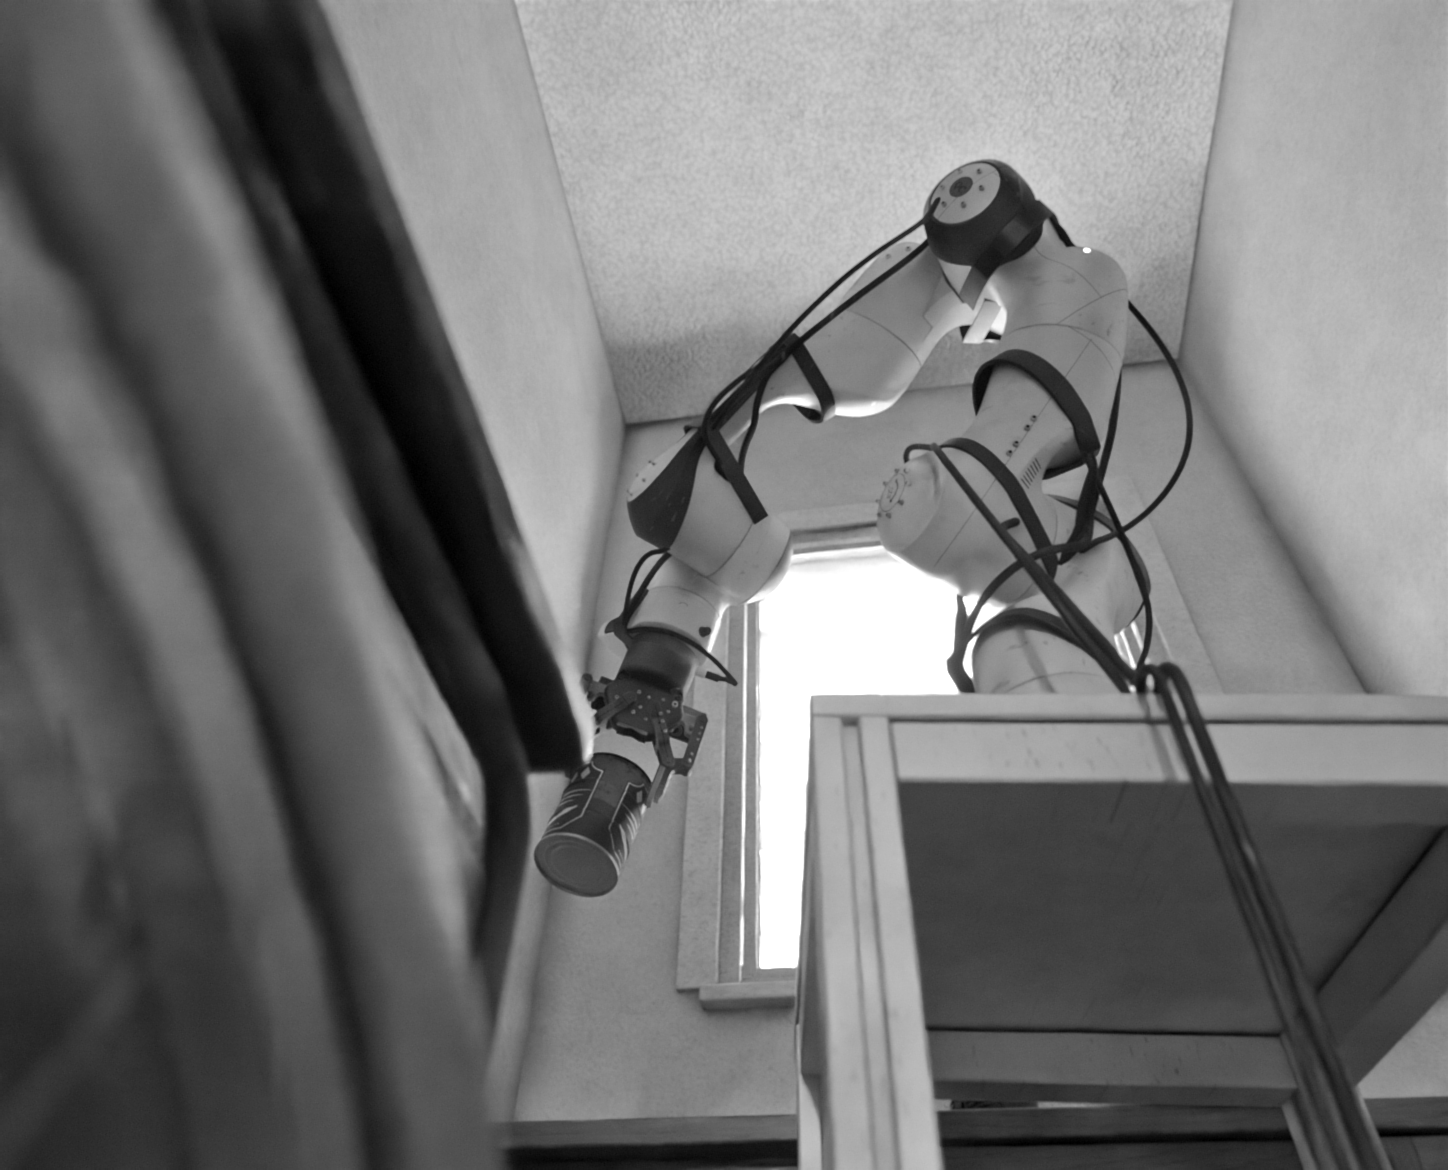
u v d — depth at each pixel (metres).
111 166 0.089
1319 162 1.515
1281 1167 0.773
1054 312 0.926
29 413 0.118
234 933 0.147
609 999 1.377
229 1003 0.150
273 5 0.239
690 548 1.049
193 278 0.096
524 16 1.816
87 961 0.179
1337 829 0.585
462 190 1.437
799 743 1.705
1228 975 0.702
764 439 2.252
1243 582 1.730
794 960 1.448
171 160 0.092
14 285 0.116
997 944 0.685
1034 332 0.928
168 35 0.222
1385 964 0.632
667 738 1.031
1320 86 1.490
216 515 0.105
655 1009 1.357
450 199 1.387
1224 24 1.788
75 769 0.180
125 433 0.130
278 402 0.105
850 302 1.018
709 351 2.250
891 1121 0.396
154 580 0.134
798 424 2.272
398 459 0.305
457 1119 0.134
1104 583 0.835
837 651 1.872
